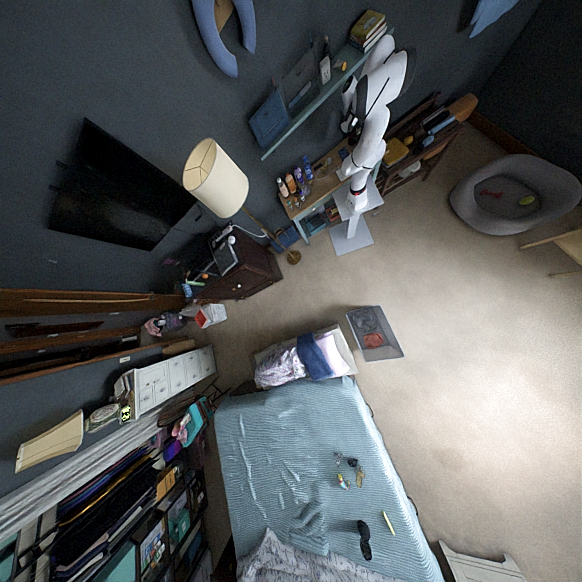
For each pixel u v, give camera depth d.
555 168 1.007
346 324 1.672
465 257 1.284
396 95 0.502
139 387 1.653
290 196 1.362
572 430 0.953
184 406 1.984
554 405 0.995
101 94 0.635
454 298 1.286
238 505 1.344
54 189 0.813
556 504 0.948
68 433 1.241
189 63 0.642
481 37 0.909
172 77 0.659
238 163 1.079
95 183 0.825
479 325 1.198
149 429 2.082
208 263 1.378
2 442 1.285
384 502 0.884
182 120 0.788
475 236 1.270
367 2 0.658
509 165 1.130
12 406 1.380
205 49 0.625
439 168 1.443
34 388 1.503
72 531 1.432
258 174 1.208
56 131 0.680
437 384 1.271
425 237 1.431
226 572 1.423
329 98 0.921
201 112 0.786
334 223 1.880
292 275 2.078
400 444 1.336
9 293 1.280
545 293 1.066
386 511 0.874
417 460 1.272
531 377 1.051
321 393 1.125
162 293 2.513
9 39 0.486
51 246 1.145
